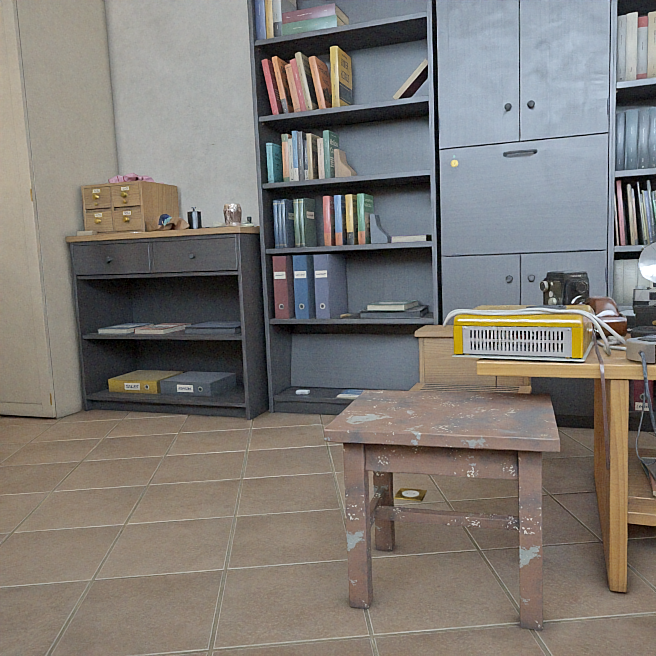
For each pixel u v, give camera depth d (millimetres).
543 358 1323
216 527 1730
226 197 3233
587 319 1385
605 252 2367
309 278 2850
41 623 1307
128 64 3334
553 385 2489
